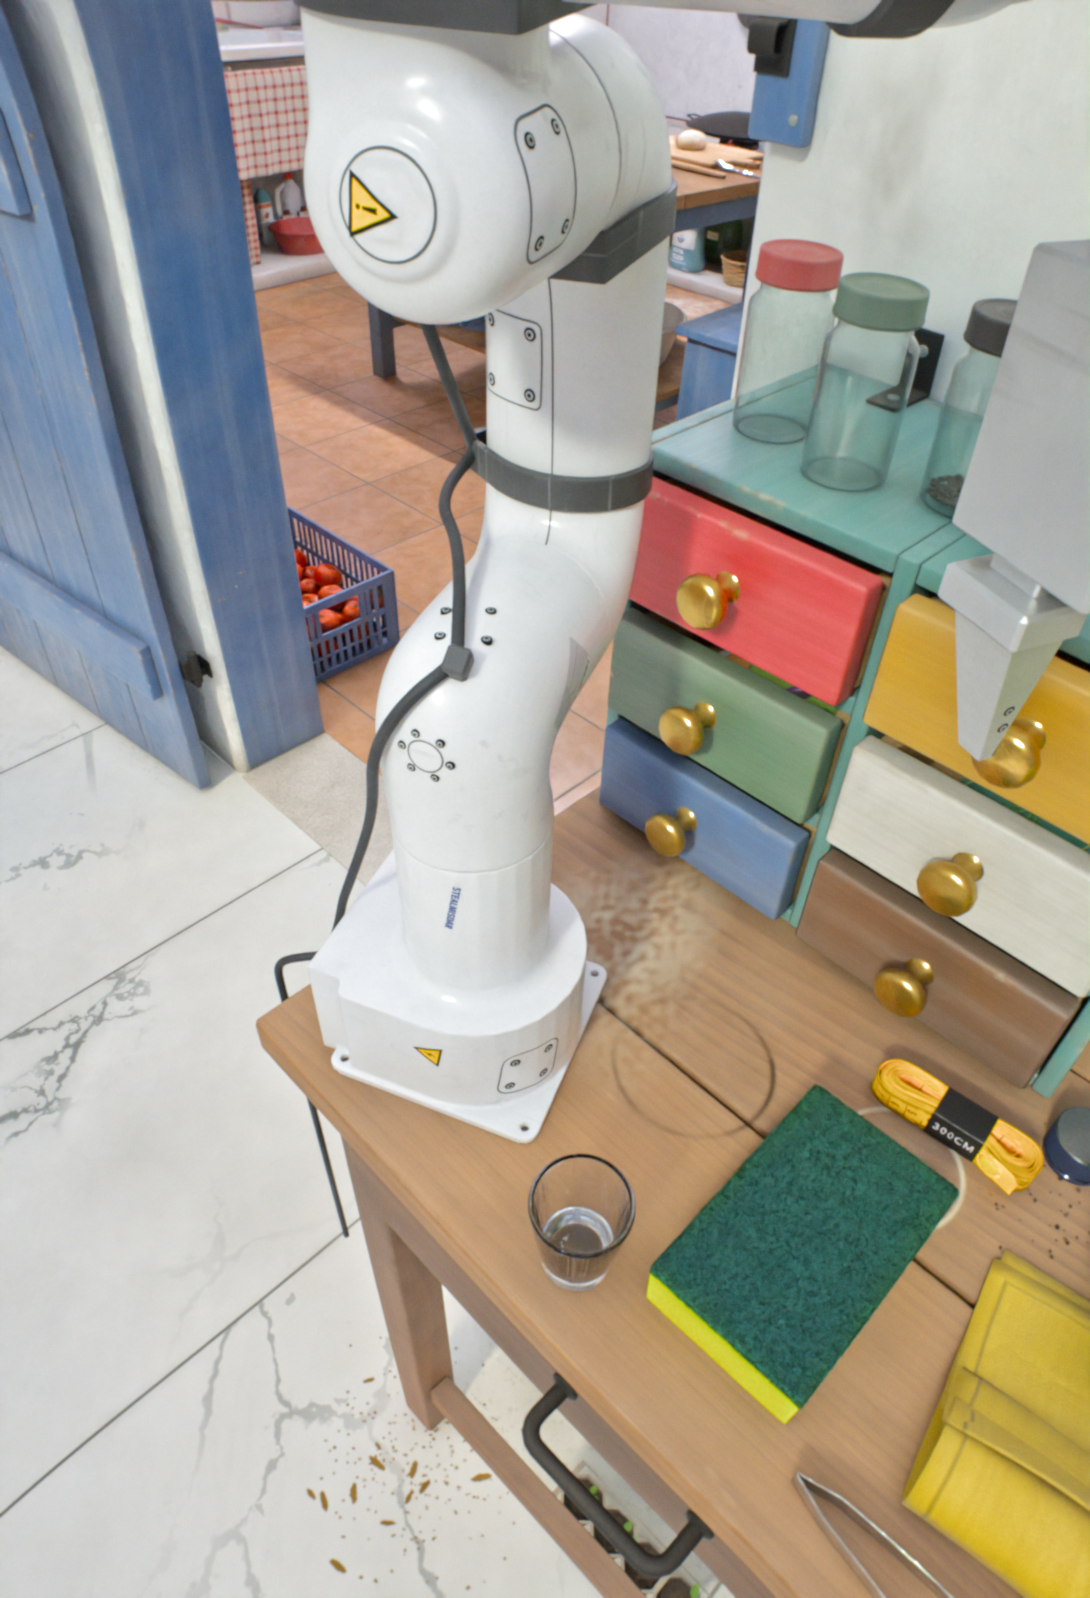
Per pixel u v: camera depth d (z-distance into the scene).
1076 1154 0.529
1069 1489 0.403
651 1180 0.537
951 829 0.513
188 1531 1.058
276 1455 1.117
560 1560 1.050
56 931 1.664
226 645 1.770
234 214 1.387
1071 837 0.557
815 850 0.617
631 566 0.486
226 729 1.891
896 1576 0.408
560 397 0.431
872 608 0.496
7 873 1.754
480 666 0.401
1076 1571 0.388
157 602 1.634
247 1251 1.290
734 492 0.533
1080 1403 0.453
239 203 1.383
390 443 3.084
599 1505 0.492
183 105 1.262
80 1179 1.352
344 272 0.299
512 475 0.457
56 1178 1.351
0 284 1.388
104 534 1.588
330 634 2.136
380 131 0.263
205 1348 1.200
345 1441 1.131
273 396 3.335
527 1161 0.543
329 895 1.738
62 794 1.905
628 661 0.631
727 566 0.536
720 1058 0.593
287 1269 1.275
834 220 0.621
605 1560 0.939
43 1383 1.159
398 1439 1.135
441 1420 1.145
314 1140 1.407
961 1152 0.549
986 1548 0.400
